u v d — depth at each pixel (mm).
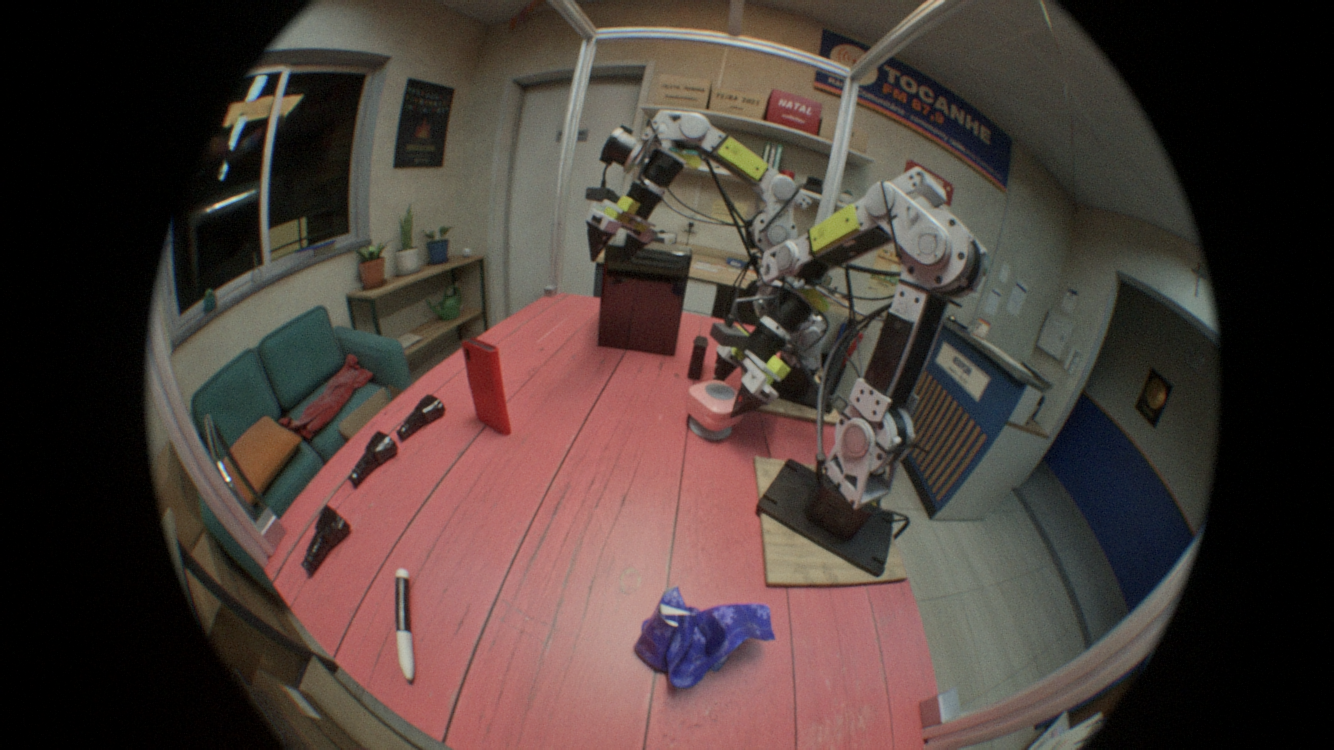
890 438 292
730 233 1681
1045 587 776
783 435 577
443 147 1273
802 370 613
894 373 280
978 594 900
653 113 1247
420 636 168
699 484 441
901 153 1222
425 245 1538
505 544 297
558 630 232
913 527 1329
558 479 400
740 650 243
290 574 111
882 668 210
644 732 158
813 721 168
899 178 233
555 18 905
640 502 396
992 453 1080
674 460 475
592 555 316
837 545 348
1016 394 924
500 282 2062
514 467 397
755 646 247
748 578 321
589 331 830
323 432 625
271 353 472
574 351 718
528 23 902
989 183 1112
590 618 252
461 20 623
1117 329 922
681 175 1532
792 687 205
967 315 1643
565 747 129
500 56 1045
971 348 1291
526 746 118
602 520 360
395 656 134
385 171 939
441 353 1995
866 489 340
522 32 945
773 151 1244
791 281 515
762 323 484
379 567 204
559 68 1149
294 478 439
